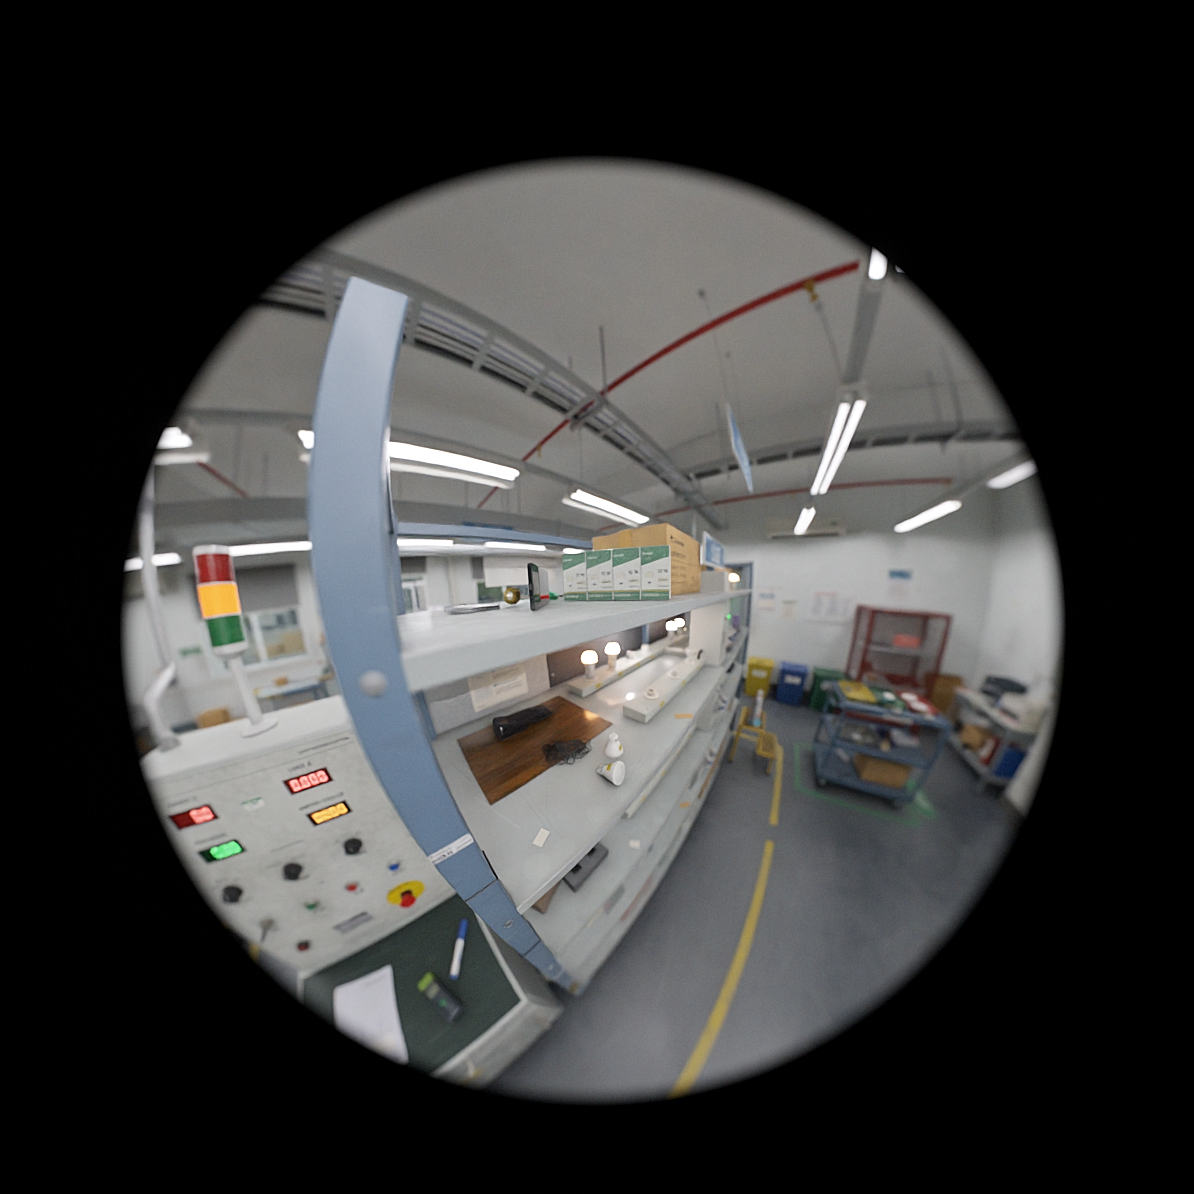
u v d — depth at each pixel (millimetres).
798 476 1985
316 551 72
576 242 314
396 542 426
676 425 1495
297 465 1046
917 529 1408
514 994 206
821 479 1088
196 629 1090
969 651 1105
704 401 1185
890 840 690
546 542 760
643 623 315
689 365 901
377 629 99
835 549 2195
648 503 3426
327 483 69
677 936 651
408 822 110
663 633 1604
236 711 1513
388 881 295
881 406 657
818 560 2385
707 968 485
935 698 1376
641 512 2287
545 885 223
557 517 3251
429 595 3844
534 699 788
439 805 128
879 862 616
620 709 703
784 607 2839
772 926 577
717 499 3074
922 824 647
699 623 1042
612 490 2439
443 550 608
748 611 1864
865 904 468
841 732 1316
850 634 2219
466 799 359
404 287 218
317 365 469
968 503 891
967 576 1057
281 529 932
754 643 3253
